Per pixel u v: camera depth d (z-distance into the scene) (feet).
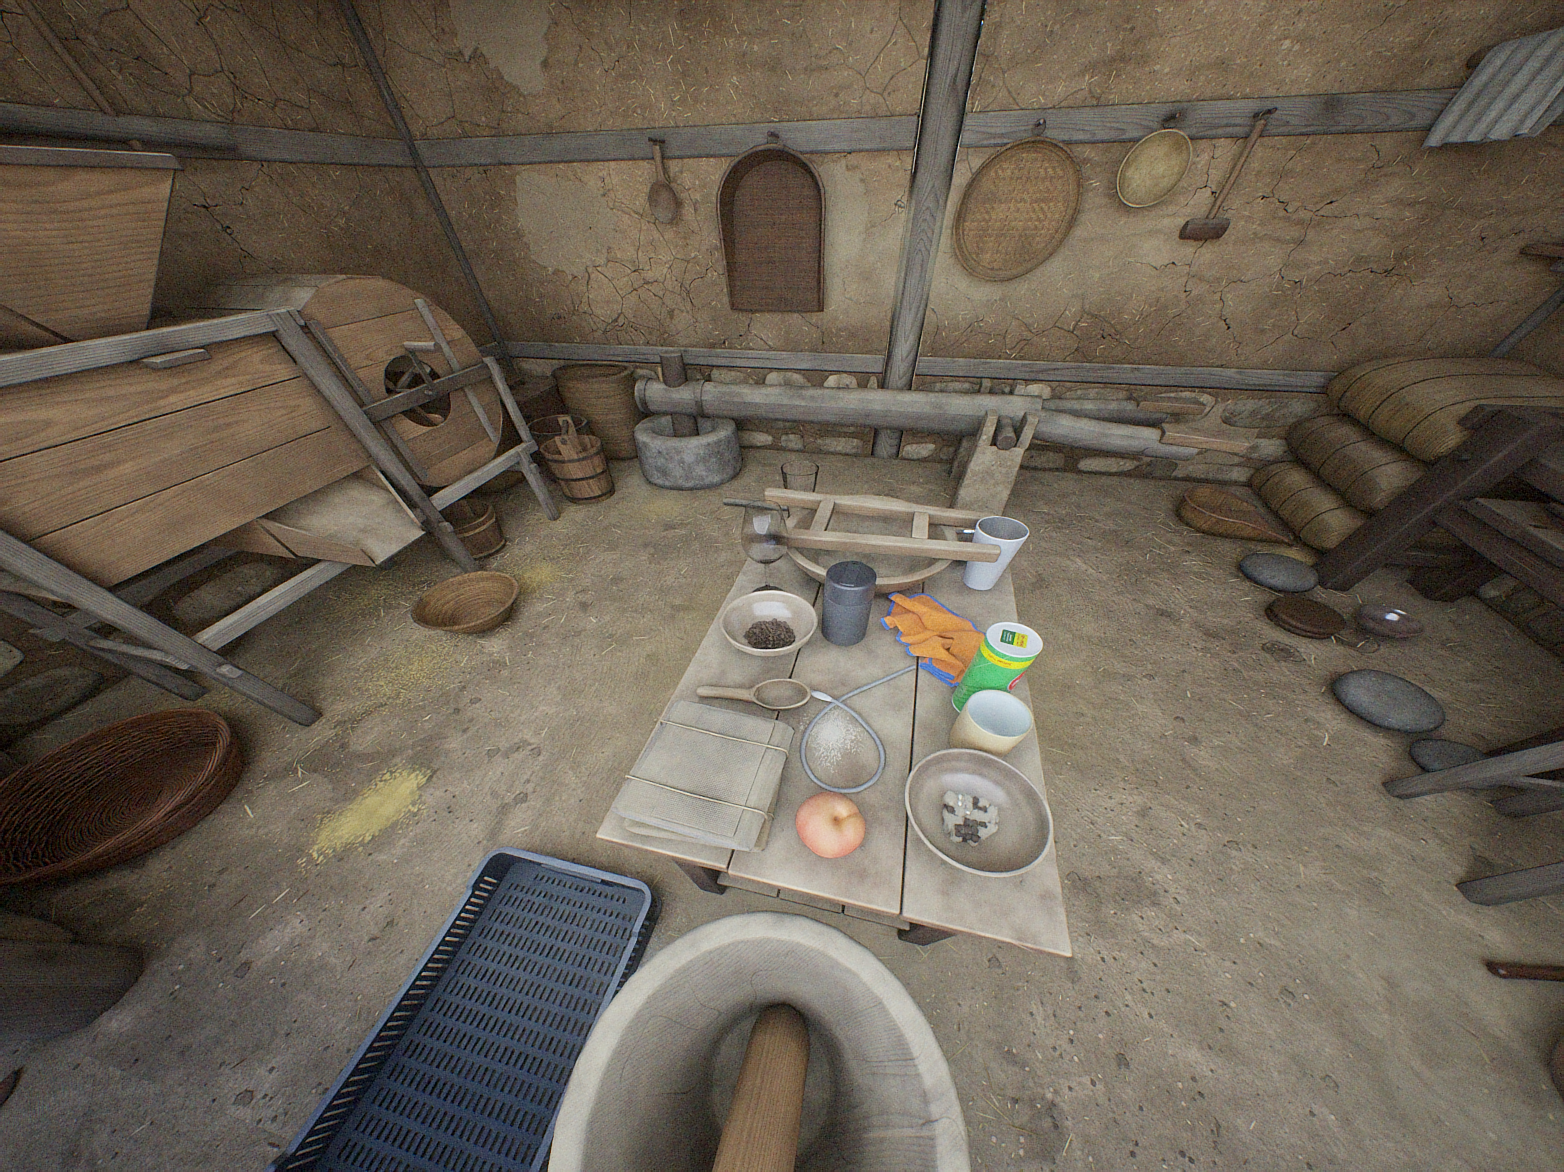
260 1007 2.915
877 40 5.061
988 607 2.853
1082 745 4.193
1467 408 4.743
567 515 7.395
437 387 5.139
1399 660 4.878
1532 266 5.292
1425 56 4.432
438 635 5.396
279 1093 2.631
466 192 6.985
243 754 4.258
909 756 2.109
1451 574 5.381
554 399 8.477
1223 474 7.670
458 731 4.412
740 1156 1.449
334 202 5.984
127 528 3.274
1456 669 4.776
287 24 5.281
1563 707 4.412
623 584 6.054
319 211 5.857
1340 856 3.467
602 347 8.332
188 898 3.382
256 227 5.346
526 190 6.803
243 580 5.747
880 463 8.643
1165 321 6.377
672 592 5.915
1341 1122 2.485
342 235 6.128
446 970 3.004
